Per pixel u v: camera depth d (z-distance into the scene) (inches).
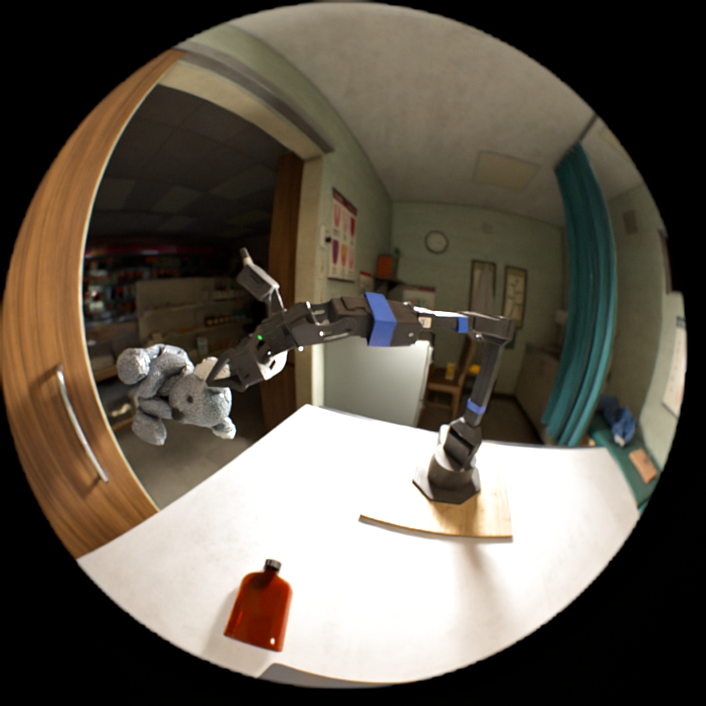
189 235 171.91
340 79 20.71
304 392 50.39
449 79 14.28
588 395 25.79
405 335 10.71
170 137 32.48
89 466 6.44
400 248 103.79
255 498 16.26
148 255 137.99
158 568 4.86
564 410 33.59
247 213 140.39
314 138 29.89
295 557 10.79
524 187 46.94
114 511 7.15
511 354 90.78
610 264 17.20
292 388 55.08
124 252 109.80
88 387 8.10
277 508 15.59
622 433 14.46
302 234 41.84
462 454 16.83
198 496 14.46
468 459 16.49
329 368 52.37
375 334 10.34
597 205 14.32
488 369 15.83
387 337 10.53
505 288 85.36
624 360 23.93
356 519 15.12
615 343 29.78
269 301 10.13
